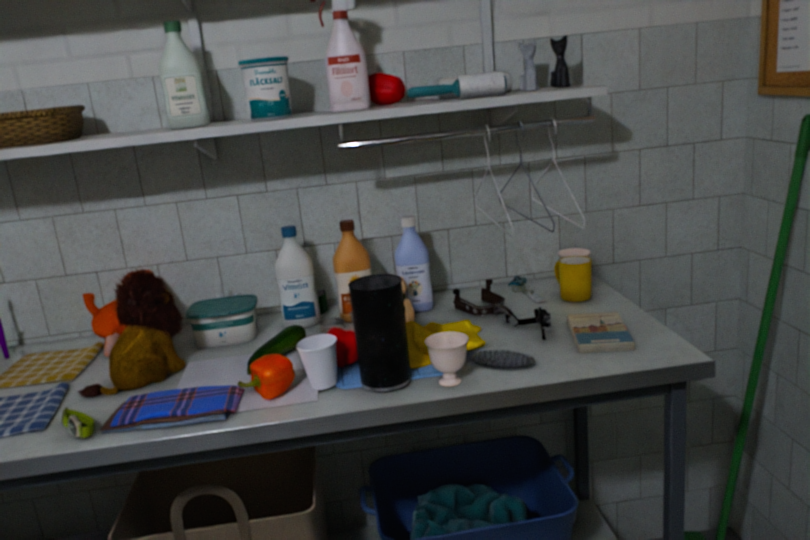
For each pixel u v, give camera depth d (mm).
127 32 1634
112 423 1272
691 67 1807
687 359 1325
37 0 1594
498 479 1966
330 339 1370
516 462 1962
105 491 1936
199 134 1449
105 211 1733
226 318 1616
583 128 1817
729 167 1893
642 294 1964
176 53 1480
